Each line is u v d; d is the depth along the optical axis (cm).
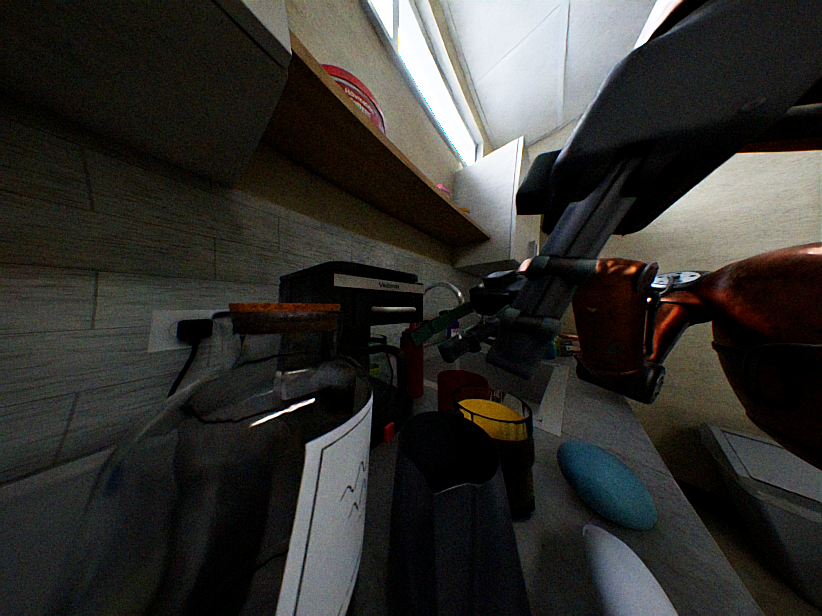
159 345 36.4
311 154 50.1
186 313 38.2
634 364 37.7
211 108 28.0
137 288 35.0
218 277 41.0
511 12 107.8
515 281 29.5
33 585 20.3
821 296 40.1
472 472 19.7
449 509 13.1
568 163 12.1
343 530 12.3
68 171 32.7
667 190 11.8
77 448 33.1
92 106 30.6
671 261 123.6
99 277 33.2
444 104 125.8
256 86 25.0
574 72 129.2
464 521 13.1
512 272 28.9
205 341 39.8
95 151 34.1
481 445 18.6
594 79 133.5
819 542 93.4
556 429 35.1
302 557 10.6
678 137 10.2
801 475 95.5
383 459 27.3
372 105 46.2
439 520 13.0
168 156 36.8
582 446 24.3
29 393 30.8
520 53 119.4
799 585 97.2
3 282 29.8
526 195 15.8
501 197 102.5
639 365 38.1
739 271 47.9
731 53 10.2
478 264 109.5
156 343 36.2
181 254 38.0
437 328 28.8
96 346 33.1
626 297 28.8
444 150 110.9
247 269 44.1
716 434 105.8
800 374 42.0
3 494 27.6
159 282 36.3
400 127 84.0
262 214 46.5
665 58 11.1
